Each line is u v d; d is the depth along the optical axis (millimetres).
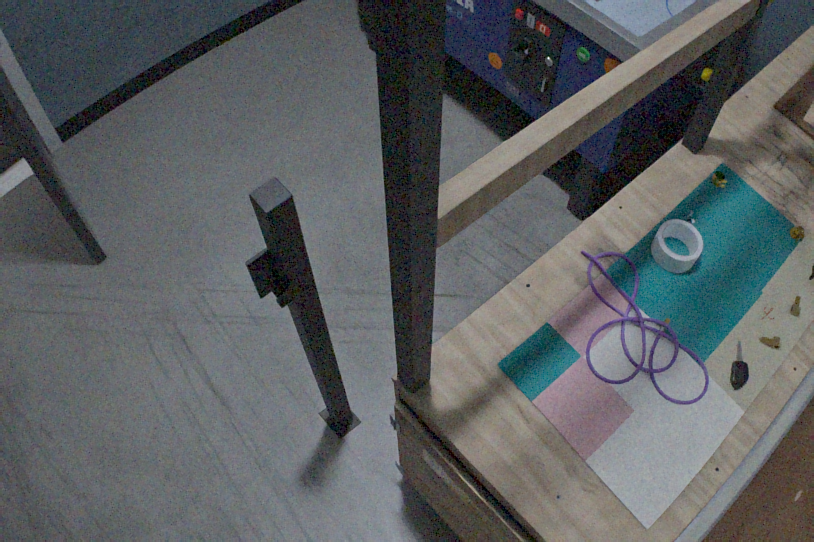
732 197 1398
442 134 2400
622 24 1577
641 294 1276
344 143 2380
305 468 1805
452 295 2074
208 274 2113
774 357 1203
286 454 1824
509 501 1085
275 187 974
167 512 1728
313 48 2646
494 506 1152
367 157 2347
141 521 1711
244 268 2124
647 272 1301
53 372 1934
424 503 1757
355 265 2128
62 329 2011
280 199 963
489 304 1271
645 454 1116
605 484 1095
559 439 1138
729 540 1114
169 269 2123
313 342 1357
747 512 1127
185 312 2045
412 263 793
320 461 1815
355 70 2573
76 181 2320
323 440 1846
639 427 1142
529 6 1726
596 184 2053
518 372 1198
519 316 1258
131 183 2307
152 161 2356
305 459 1818
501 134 2401
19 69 2025
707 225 1359
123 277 2109
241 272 2117
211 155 2363
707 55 1590
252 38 2691
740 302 1265
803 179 1436
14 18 1880
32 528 1675
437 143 639
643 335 1217
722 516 1063
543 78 1880
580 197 2127
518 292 1284
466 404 1173
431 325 993
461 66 2583
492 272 2114
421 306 911
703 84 1698
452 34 2103
